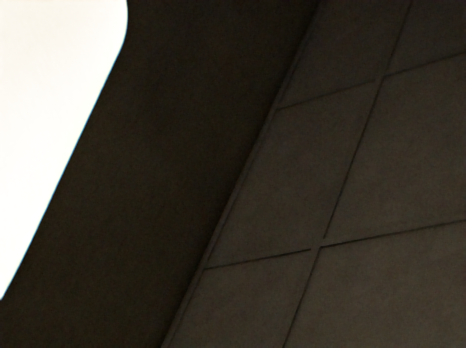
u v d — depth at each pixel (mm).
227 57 2615
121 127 2254
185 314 2315
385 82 2494
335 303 2020
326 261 2133
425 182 2117
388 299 1933
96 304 2125
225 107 2582
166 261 2324
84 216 2127
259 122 2699
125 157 2253
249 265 2297
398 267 1980
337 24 2873
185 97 2453
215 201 2501
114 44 55
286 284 2162
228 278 2311
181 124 2428
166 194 2352
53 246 2046
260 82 2725
